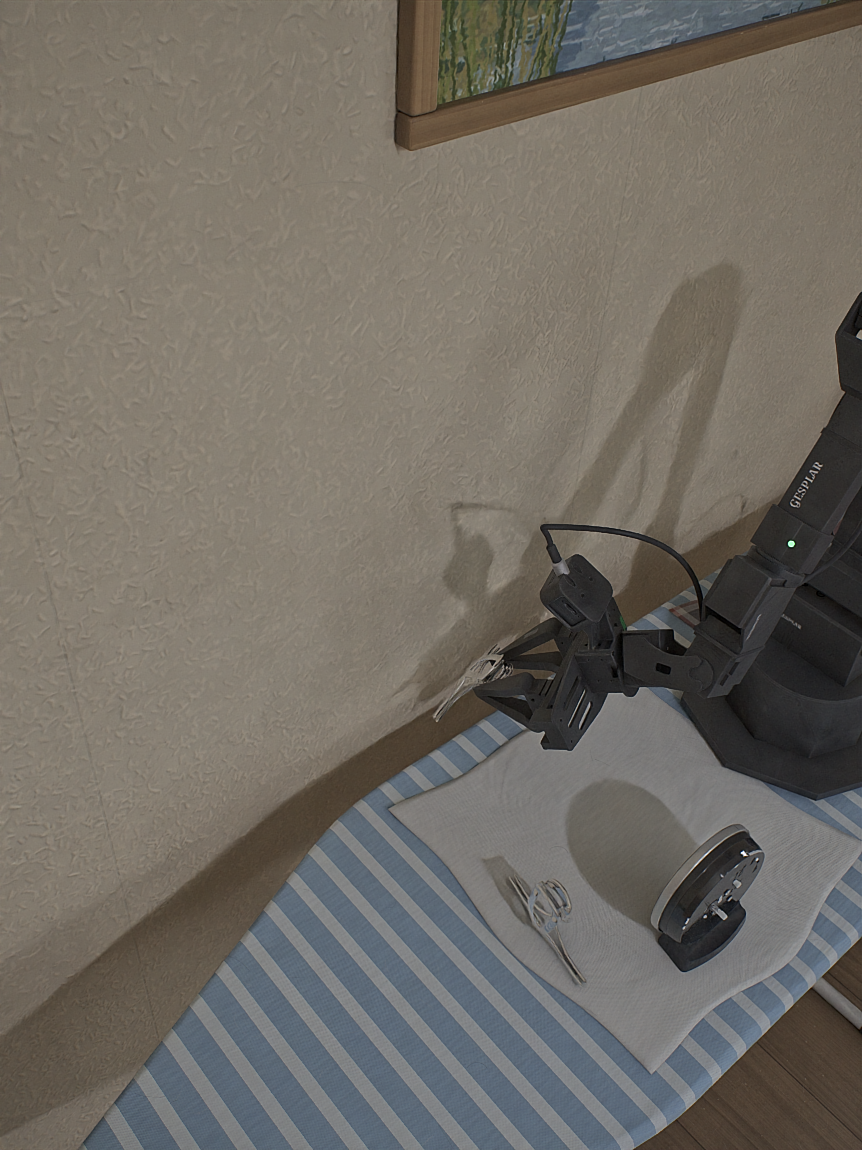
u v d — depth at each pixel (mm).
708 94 928
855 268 1269
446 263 833
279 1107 811
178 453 762
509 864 970
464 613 1118
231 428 781
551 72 787
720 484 1343
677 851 988
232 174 672
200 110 636
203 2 603
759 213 1076
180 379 729
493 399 960
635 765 1057
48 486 707
